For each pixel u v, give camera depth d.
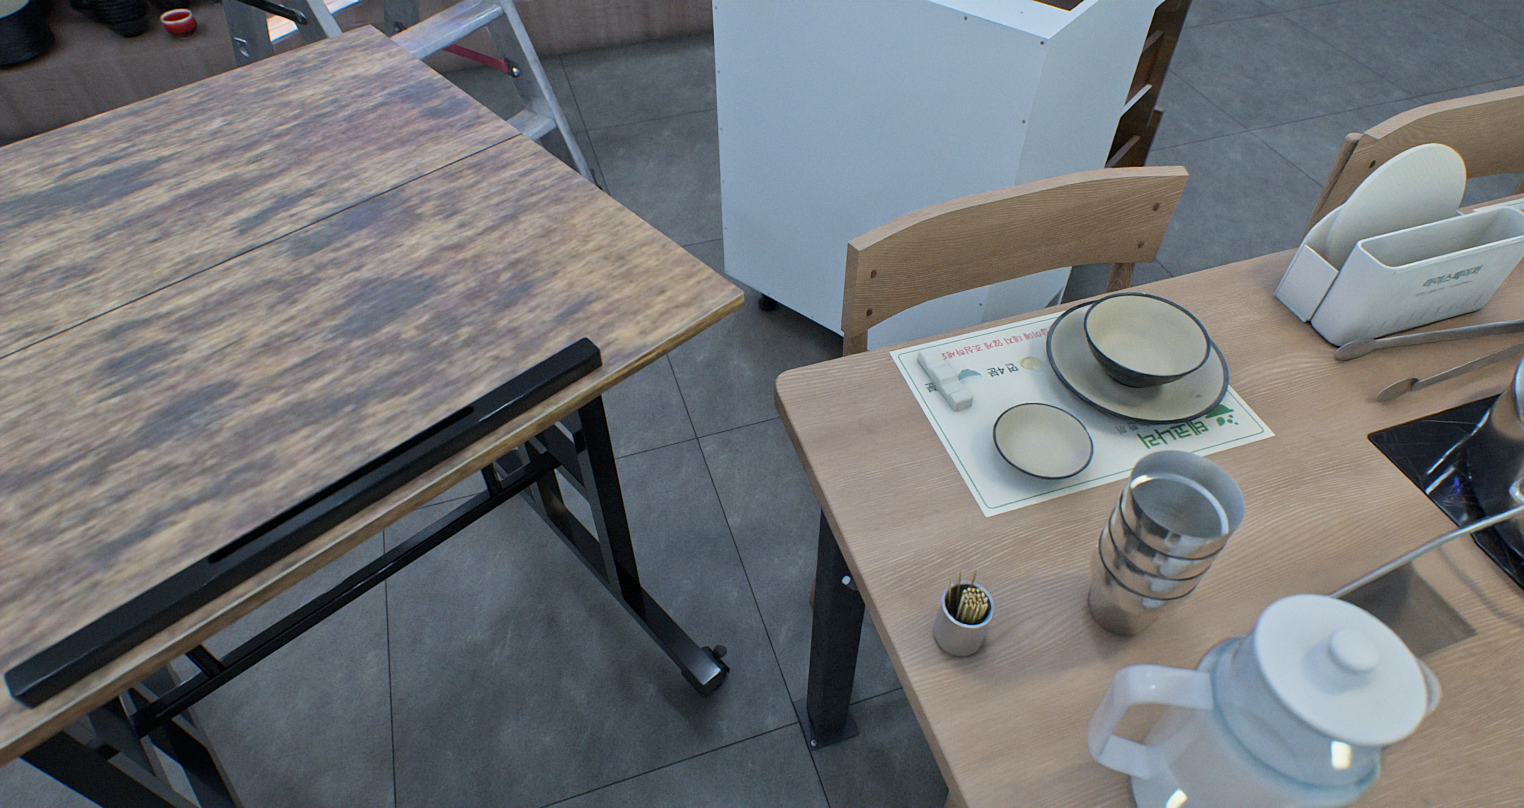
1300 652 0.454
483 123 0.963
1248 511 0.762
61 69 2.433
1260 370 0.876
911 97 1.365
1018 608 0.699
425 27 1.817
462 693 1.405
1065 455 0.792
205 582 0.559
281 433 0.665
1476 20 3.010
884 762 1.332
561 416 0.693
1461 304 0.909
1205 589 0.710
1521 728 0.634
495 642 1.464
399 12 2.085
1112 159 1.898
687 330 0.747
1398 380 0.867
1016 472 0.790
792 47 1.459
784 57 1.482
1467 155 1.162
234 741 1.354
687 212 2.270
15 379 0.703
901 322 1.677
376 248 0.815
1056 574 0.720
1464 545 0.738
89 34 2.555
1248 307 0.939
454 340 0.733
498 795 1.300
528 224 0.840
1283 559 0.729
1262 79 2.736
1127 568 0.611
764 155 1.652
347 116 0.973
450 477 0.644
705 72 2.767
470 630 1.479
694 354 1.921
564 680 1.420
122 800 0.901
